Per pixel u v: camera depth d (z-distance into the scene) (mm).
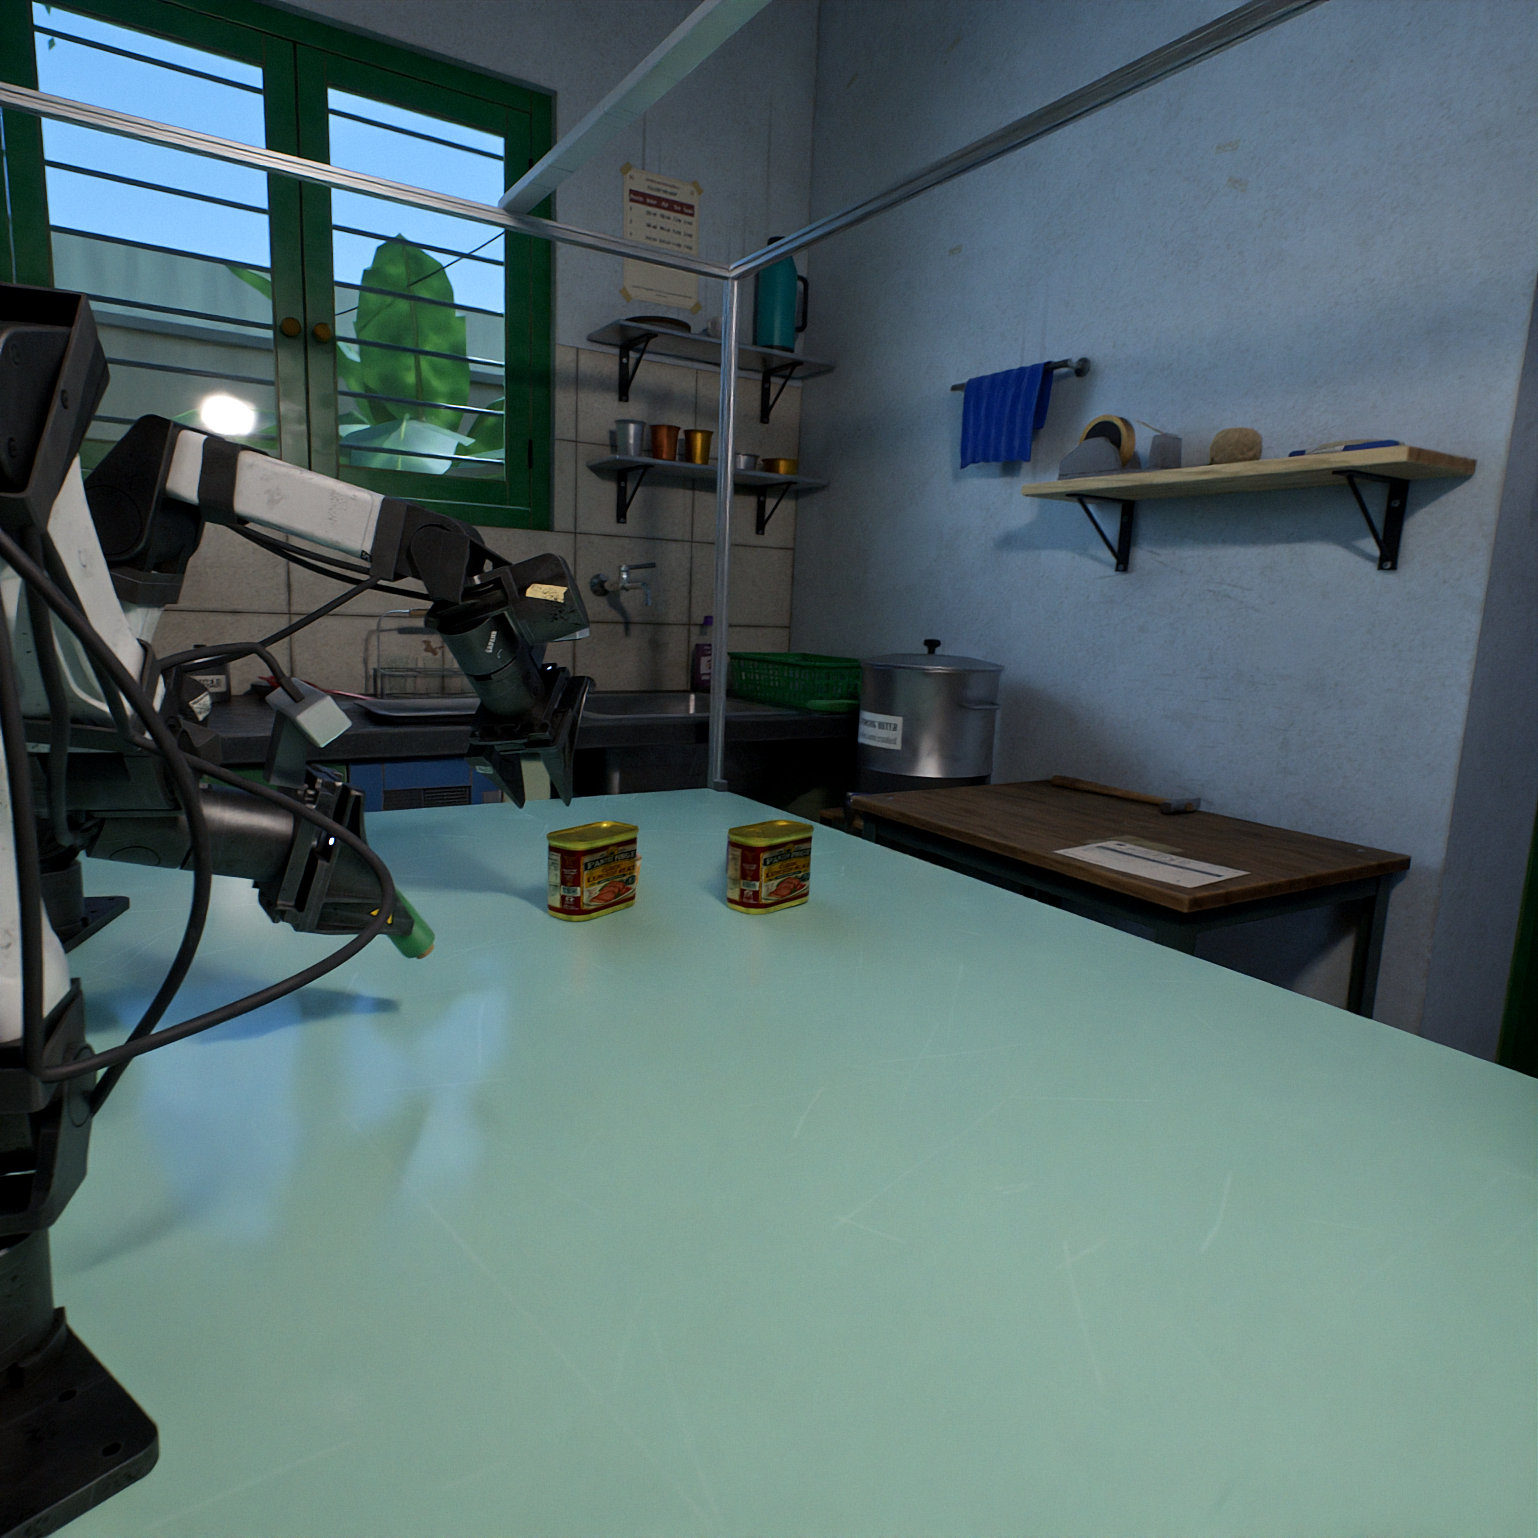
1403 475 1344
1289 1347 469
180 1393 416
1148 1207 573
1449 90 1331
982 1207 565
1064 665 1906
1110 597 1810
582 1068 709
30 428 371
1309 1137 659
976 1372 444
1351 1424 426
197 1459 386
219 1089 661
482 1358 440
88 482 813
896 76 2223
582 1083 688
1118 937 1047
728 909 1085
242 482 838
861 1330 466
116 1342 443
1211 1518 379
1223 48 923
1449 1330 486
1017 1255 525
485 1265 500
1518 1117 700
